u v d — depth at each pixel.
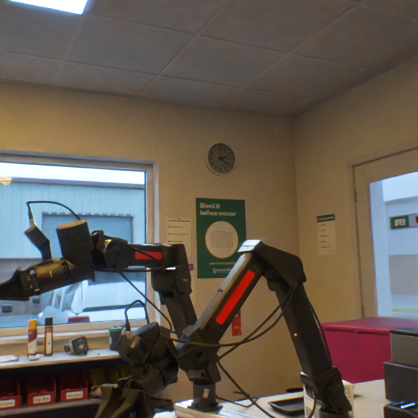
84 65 3.077
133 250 1.107
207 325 0.976
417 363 1.419
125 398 0.866
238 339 3.751
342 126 3.666
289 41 2.829
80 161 3.534
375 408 1.420
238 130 3.996
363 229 3.434
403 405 1.269
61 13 2.465
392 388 1.479
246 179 3.967
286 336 3.933
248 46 2.870
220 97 3.698
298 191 4.131
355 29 2.708
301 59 3.073
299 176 4.126
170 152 3.715
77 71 3.164
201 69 3.183
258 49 2.920
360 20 2.612
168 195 3.663
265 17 2.556
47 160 3.437
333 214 3.718
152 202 3.724
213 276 3.729
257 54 2.986
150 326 0.951
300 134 4.134
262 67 3.177
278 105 3.909
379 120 3.333
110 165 3.624
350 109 3.594
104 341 3.327
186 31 2.681
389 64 3.183
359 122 3.505
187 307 1.273
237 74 3.278
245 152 3.997
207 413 1.299
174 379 0.970
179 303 1.242
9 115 3.258
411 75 3.101
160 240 3.590
